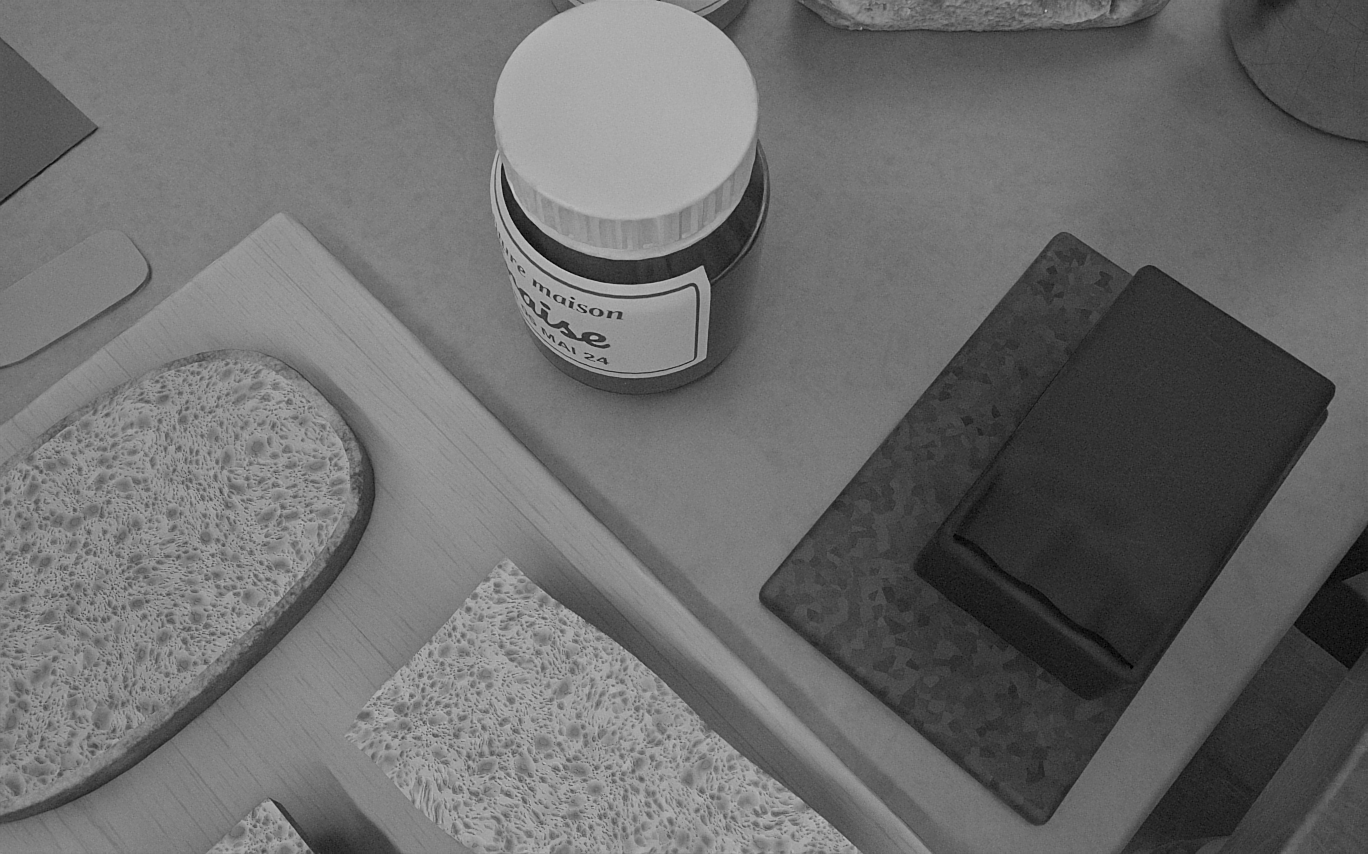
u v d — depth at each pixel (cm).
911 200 38.5
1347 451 35.5
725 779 28.0
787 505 34.8
